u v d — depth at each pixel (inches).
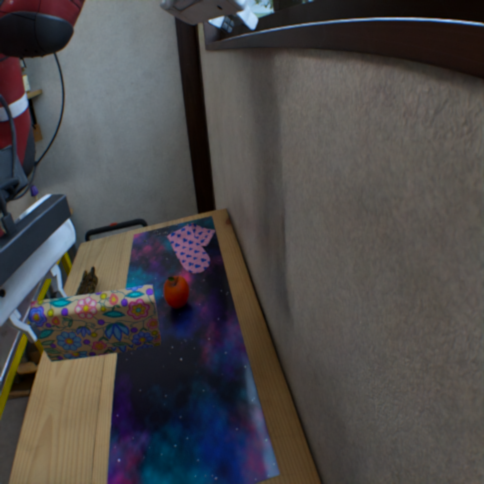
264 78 14.18
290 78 10.90
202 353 21.04
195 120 53.83
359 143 7.16
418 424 5.80
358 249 8.09
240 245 32.05
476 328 4.03
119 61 45.45
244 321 23.27
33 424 16.06
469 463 4.04
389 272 6.69
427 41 3.93
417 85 4.68
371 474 8.30
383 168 6.33
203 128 54.91
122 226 52.86
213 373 19.64
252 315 23.69
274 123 13.91
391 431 7.03
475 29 2.93
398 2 6.52
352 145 7.52
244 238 28.59
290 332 16.83
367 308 7.96
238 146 24.31
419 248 5.47
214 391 18.53
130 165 54.33
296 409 17.78
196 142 55.77
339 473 11.27
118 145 51.98
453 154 4.16
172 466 14.66
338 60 7.28
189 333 22.61
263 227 19.82
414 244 5.62
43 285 29.45
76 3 10.13
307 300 13.15
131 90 48.32
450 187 4.37
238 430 16.30
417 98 4.77
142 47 45.55
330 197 9.40
